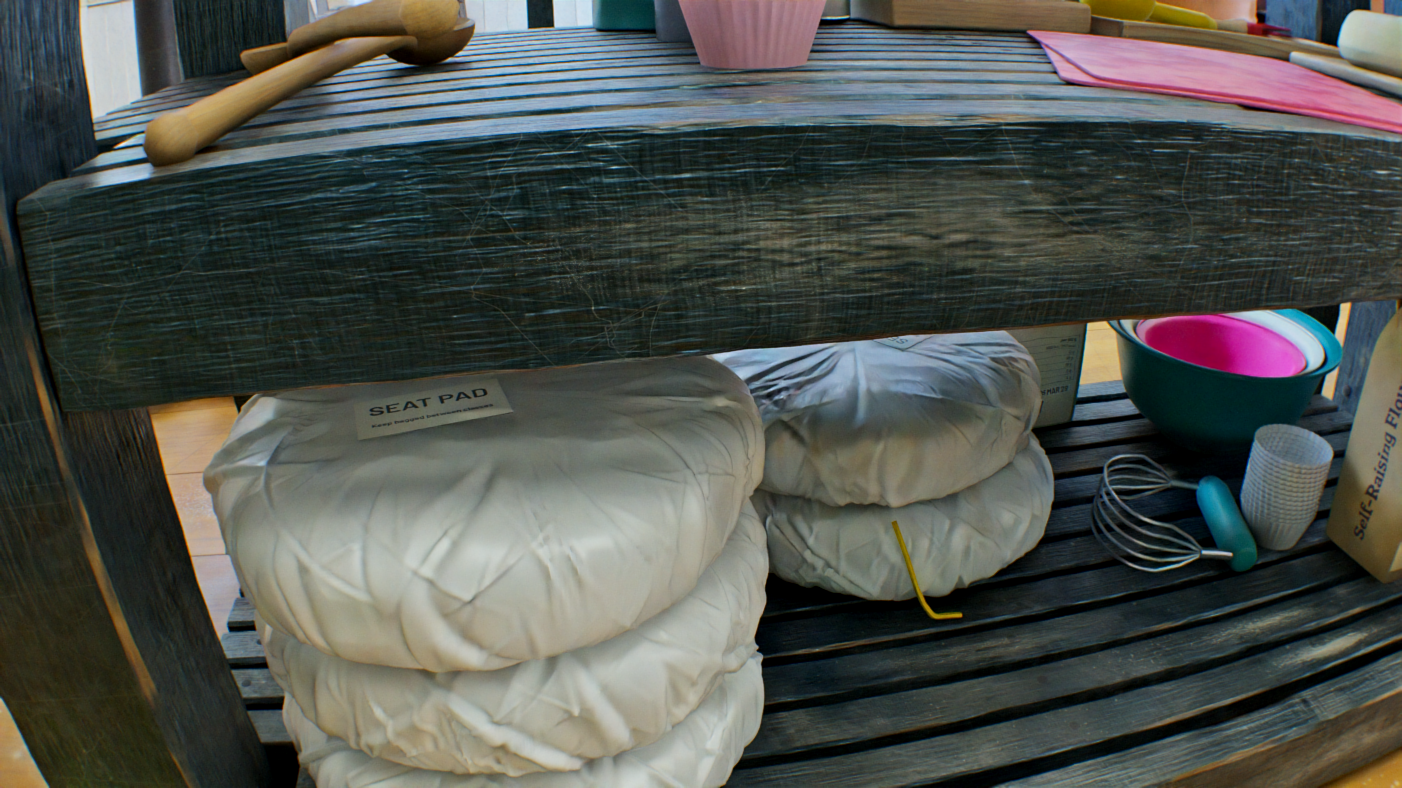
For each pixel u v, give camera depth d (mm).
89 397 292
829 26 677
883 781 504
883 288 324
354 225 286
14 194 263
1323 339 794
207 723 393
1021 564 685
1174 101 363
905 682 582
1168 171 323
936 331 336
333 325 298
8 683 326
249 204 277
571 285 307
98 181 273
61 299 276
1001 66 445
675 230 305
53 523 302
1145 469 743
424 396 452
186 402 1209
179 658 375
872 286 323
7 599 311
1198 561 671
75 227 268
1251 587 635
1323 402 905
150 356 291
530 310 307
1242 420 749
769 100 338
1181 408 776
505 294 304
